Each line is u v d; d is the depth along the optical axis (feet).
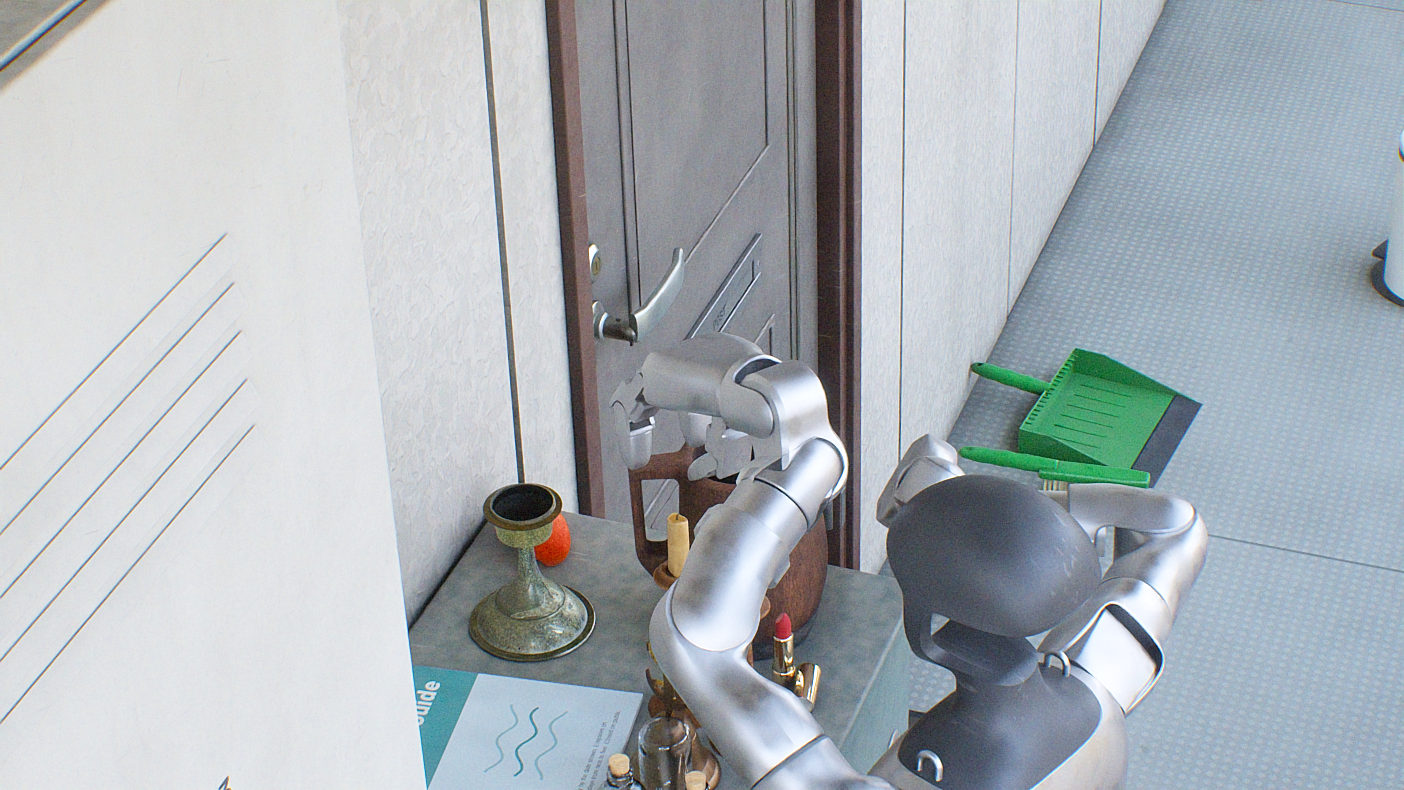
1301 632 12.253
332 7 4.471
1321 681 11.965
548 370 8.237
